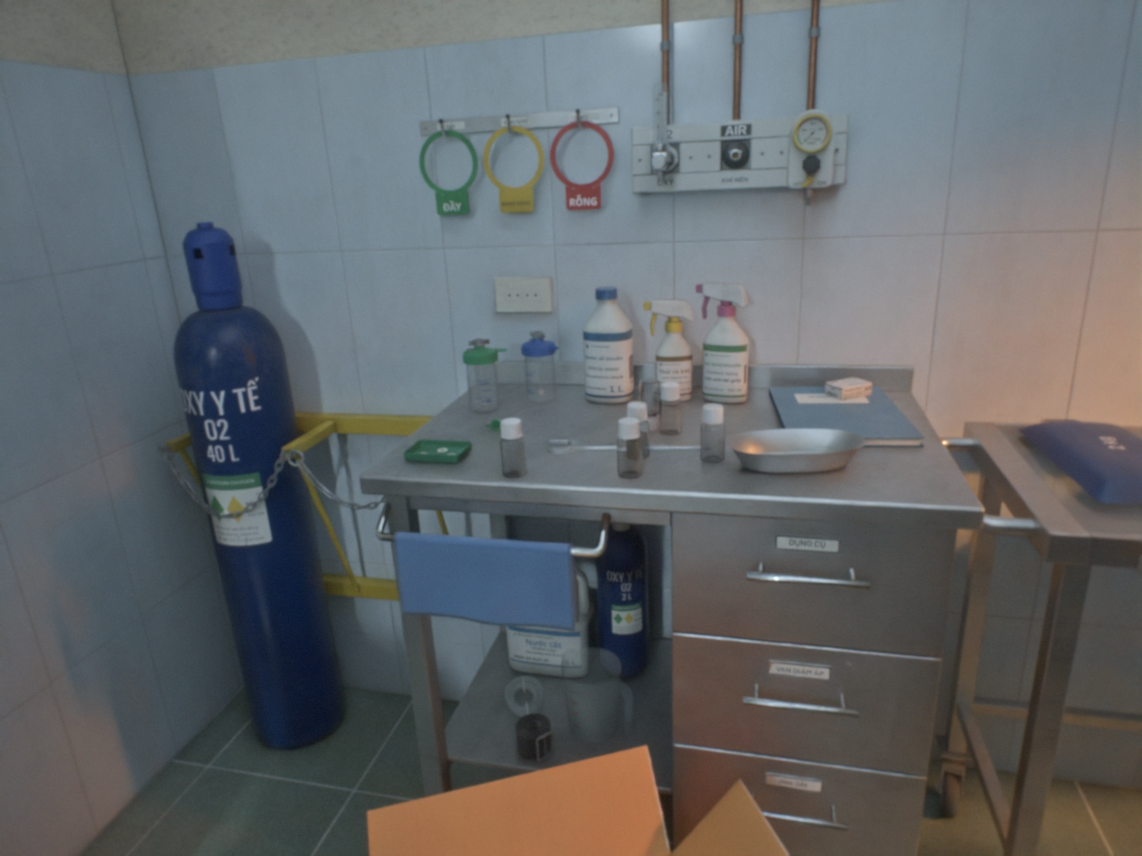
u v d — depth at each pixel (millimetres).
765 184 1413
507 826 1181
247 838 1662
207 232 1575
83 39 1596
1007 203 1372
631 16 1424
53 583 1566
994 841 1560
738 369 1459
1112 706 1624
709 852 1140
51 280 1540
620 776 1239
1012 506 1159
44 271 1525
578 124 1458
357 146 1632
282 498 1724
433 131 1577
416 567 1227
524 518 1827
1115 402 1433
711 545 1149
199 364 1584
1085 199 1341
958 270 1426
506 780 1214
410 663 1367
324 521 1807
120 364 1713
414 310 1723
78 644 1629
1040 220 1368
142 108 1725
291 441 1733
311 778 1819
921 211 1410
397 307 1730
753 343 1562
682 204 1508
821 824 1212
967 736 1489
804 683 1186
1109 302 1383
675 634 1214
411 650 1357
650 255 1556
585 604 1676
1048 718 1120
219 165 1725
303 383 1857
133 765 1785
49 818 1573
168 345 1851
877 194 1418
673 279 1561
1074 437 1229
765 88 1407
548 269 1617
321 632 1879
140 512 1782
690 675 1232
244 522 1697
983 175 1367
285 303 1797
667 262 1552
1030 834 1189
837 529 1093
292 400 1753
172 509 1880
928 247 1426
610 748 1477
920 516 1027
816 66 1343
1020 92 1314
